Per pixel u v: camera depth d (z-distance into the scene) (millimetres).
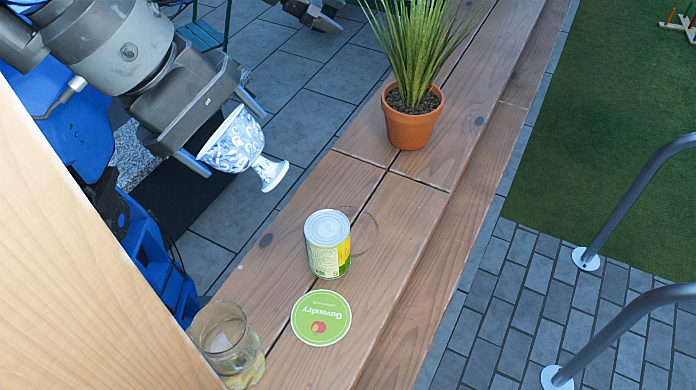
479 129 1012
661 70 2952
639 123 2598
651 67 2975
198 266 2014
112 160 1591
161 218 1929
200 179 2079
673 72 2937
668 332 1763
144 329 227
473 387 1651
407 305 781
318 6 865
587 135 2534
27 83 609
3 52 307
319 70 2986
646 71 2944
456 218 903
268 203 2246
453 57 1201
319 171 935
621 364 1687
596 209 2185
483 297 1890
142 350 232
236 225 2160
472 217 904
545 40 1333
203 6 3617
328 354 685
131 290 208
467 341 1767
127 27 331
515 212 2182
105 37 323
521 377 1669
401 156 960
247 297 749
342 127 2608
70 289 174
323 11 3156
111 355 211
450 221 898
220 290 758
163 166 1826
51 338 174
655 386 1627
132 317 215
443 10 790
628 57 3054
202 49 2379
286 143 2528
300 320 719
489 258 2015
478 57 1201
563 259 2003
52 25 308
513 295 1893
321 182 915
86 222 170
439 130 1012
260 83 2903
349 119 2653
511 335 1779
